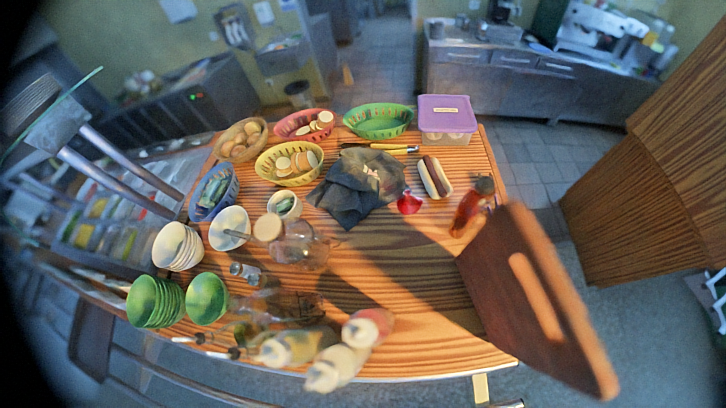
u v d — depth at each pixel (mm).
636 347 909
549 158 1889
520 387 854
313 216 516
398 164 610
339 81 2562
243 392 692
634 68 1499
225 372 739
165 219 448
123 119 1113
